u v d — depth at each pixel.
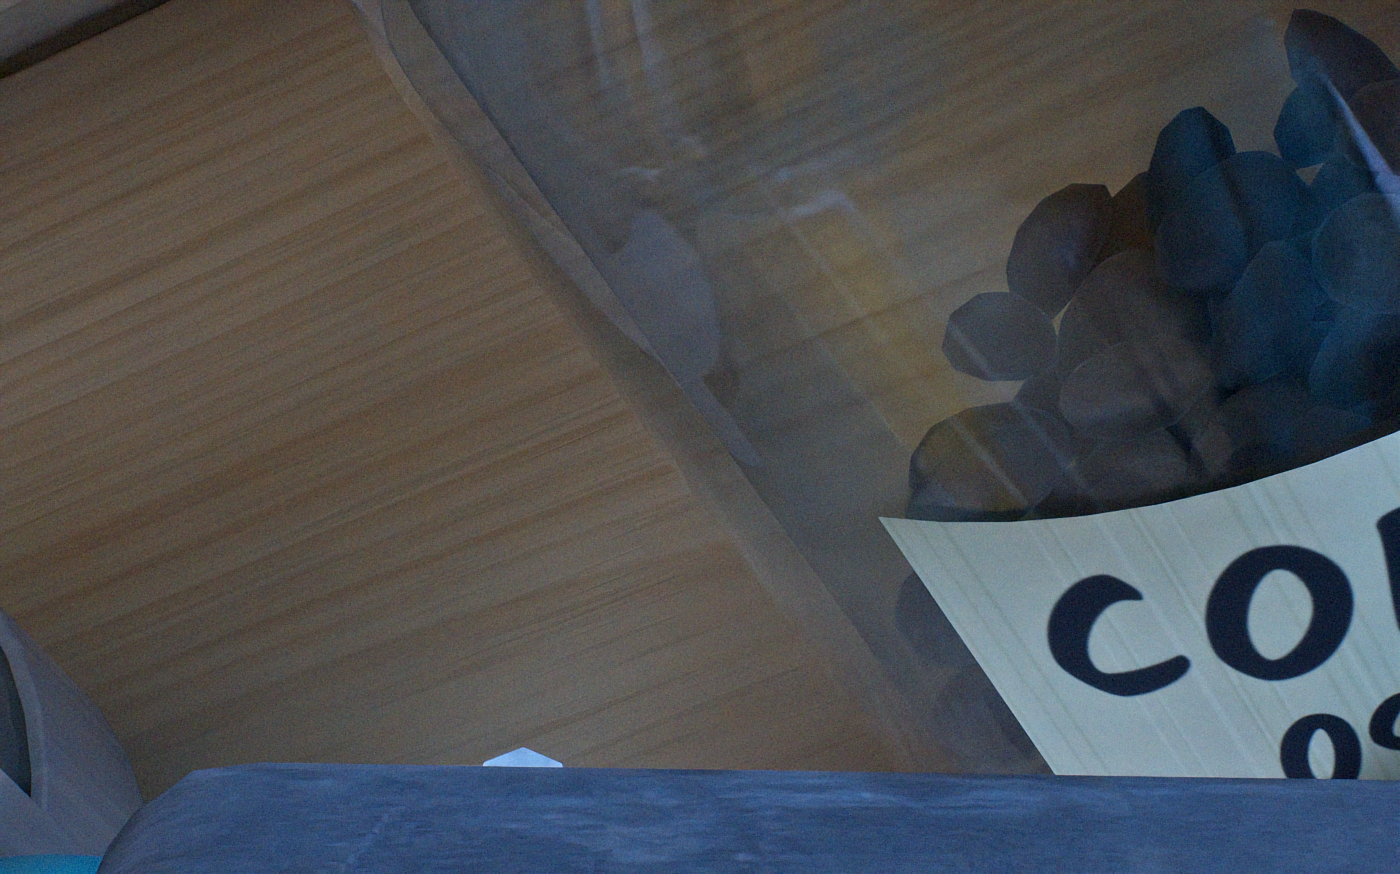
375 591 0.286
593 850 0.071
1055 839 0.072
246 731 0.282
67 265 0.338
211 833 0.071
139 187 0.341
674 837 0.071
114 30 0.363
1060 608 0.168
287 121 0.337
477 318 0.303
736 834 0.072
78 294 0.334
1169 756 0.176
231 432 0.309
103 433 0.317
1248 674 0.169
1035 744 0.180
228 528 0.300
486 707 0.271
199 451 0.309
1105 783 0.076
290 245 0.323
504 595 0.278
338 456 0.300
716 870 0.070
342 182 0.326
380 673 0.279
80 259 0.338
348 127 0.332
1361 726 0.171
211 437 0.310
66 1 0.368
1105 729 0.176
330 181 0.327
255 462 0.304
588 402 0.289
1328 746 0.172
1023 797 0.074
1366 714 0.170
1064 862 0.070
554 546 0.280
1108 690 0.173
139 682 0.292
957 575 0.169
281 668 0.285
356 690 0.279
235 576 0.295
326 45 0.343
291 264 0.321
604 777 0.075
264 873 0.069
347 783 0.074
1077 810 0.074
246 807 0.073
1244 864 0.071
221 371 0.315
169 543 0.302
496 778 0.075
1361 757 0.173
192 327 0.322
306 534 0.295
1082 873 0.070
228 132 0.341
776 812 0.073
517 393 0.294
